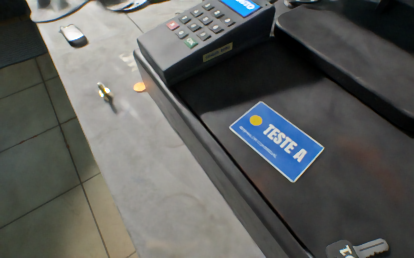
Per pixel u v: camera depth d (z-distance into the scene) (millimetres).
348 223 183
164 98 282
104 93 389
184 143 324
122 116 371
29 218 1034
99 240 978
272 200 194
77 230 1002
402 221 183
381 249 170
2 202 1076
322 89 266
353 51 268
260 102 255
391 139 226
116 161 325
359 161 213
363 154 217
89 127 359
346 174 206
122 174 314
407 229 179
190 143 285
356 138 228
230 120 242
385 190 197
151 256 257
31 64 1637
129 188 303
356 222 183
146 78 323
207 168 273
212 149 224
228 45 274
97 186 1116
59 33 505
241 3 283
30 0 590
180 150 334
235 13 276
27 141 1268
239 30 267
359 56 263
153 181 308
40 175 1152
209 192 298
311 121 240
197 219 279
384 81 240
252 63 293
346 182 202
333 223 183
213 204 290
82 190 1105
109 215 1037
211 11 284
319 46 274
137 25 519
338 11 318
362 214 186
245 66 290
